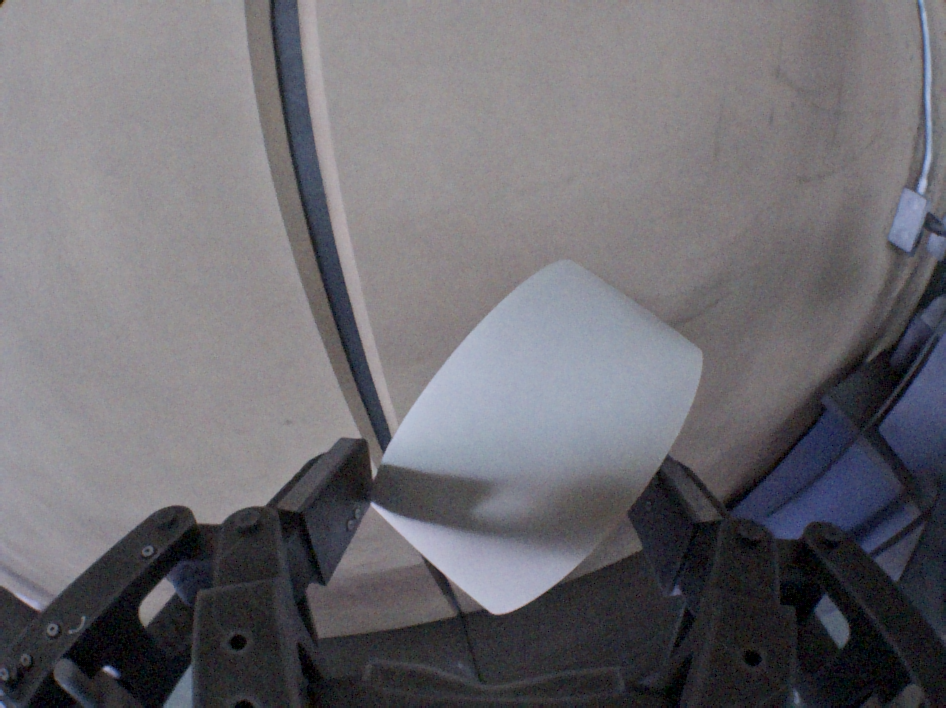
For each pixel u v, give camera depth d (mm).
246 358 167
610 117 137
